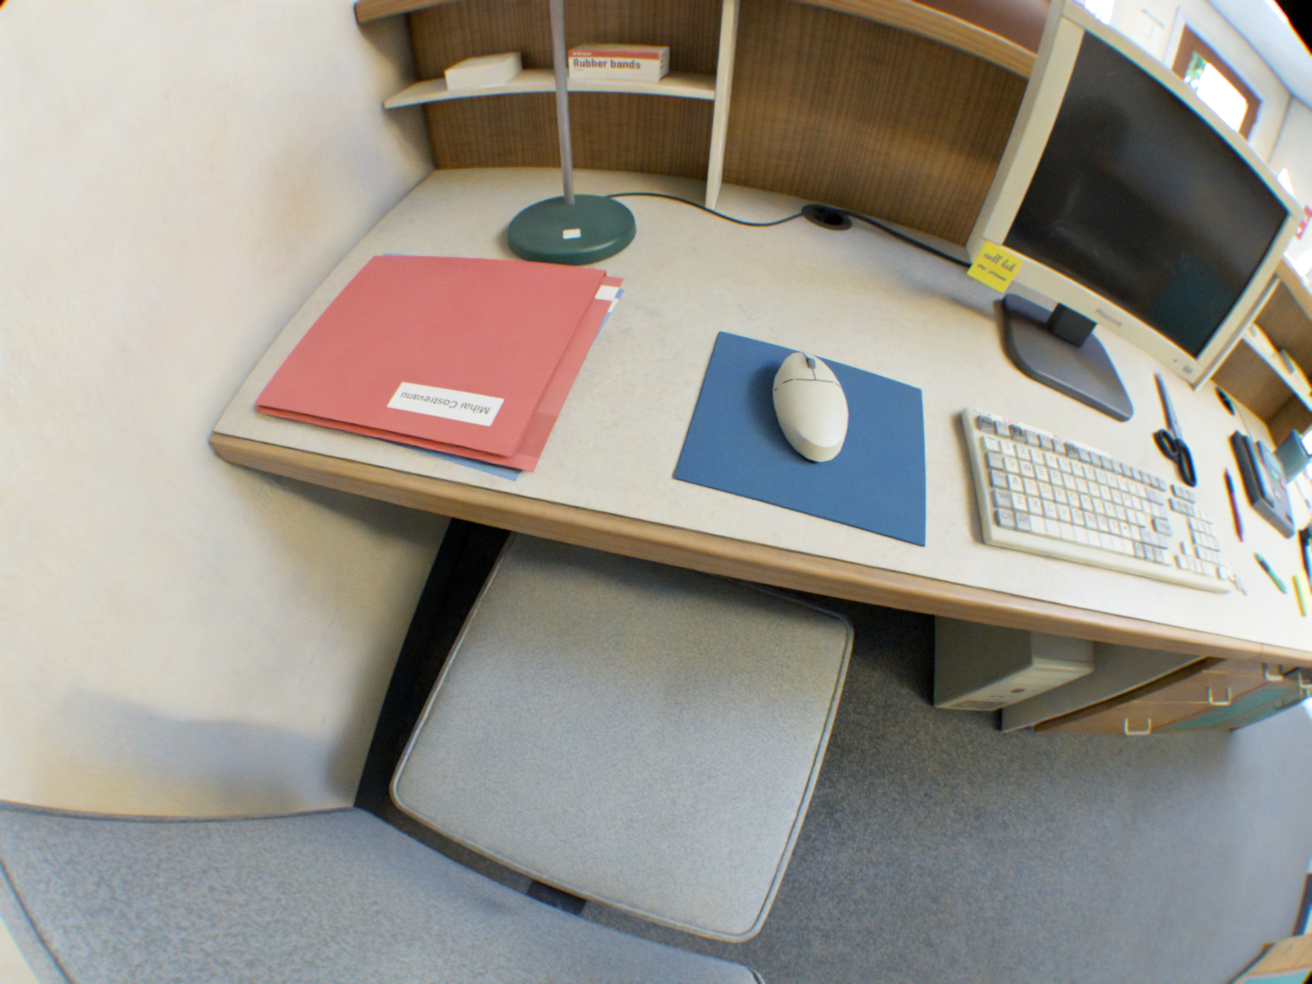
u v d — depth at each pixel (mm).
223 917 133
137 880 107
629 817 511
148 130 204
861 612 1106
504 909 331
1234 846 580
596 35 463
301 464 400
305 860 245
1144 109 186
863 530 372
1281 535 367
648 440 408
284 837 257
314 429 417
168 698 381
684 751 543
